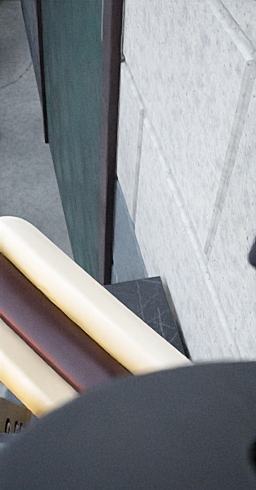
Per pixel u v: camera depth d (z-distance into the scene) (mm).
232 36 334
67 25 1048
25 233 258
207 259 471
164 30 465
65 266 256
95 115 885
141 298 589
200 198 453
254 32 302
